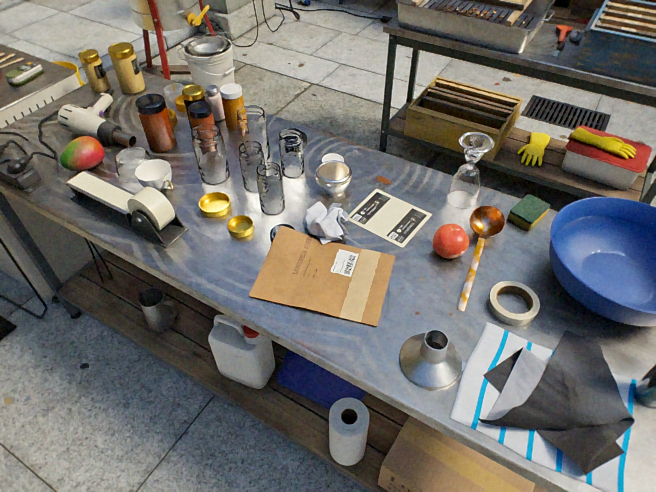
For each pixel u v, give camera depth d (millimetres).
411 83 2885
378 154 1449
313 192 1332
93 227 1246
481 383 935
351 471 1447
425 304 1068
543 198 2584
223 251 1183
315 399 1600
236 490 1600
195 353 1728
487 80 3460
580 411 868
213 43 3228
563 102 3247
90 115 1476
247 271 1139
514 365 961
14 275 2090
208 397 1826
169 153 1462
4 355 1958
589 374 938
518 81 3446
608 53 1928
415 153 2869
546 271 1130
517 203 1246
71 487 1612
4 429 1749
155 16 2918
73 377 1888
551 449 849
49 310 2110
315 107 3233
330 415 1334
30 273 1924
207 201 1306
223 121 1580
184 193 1334
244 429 1740
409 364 947
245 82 3475
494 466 1291
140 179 1286
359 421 1322
